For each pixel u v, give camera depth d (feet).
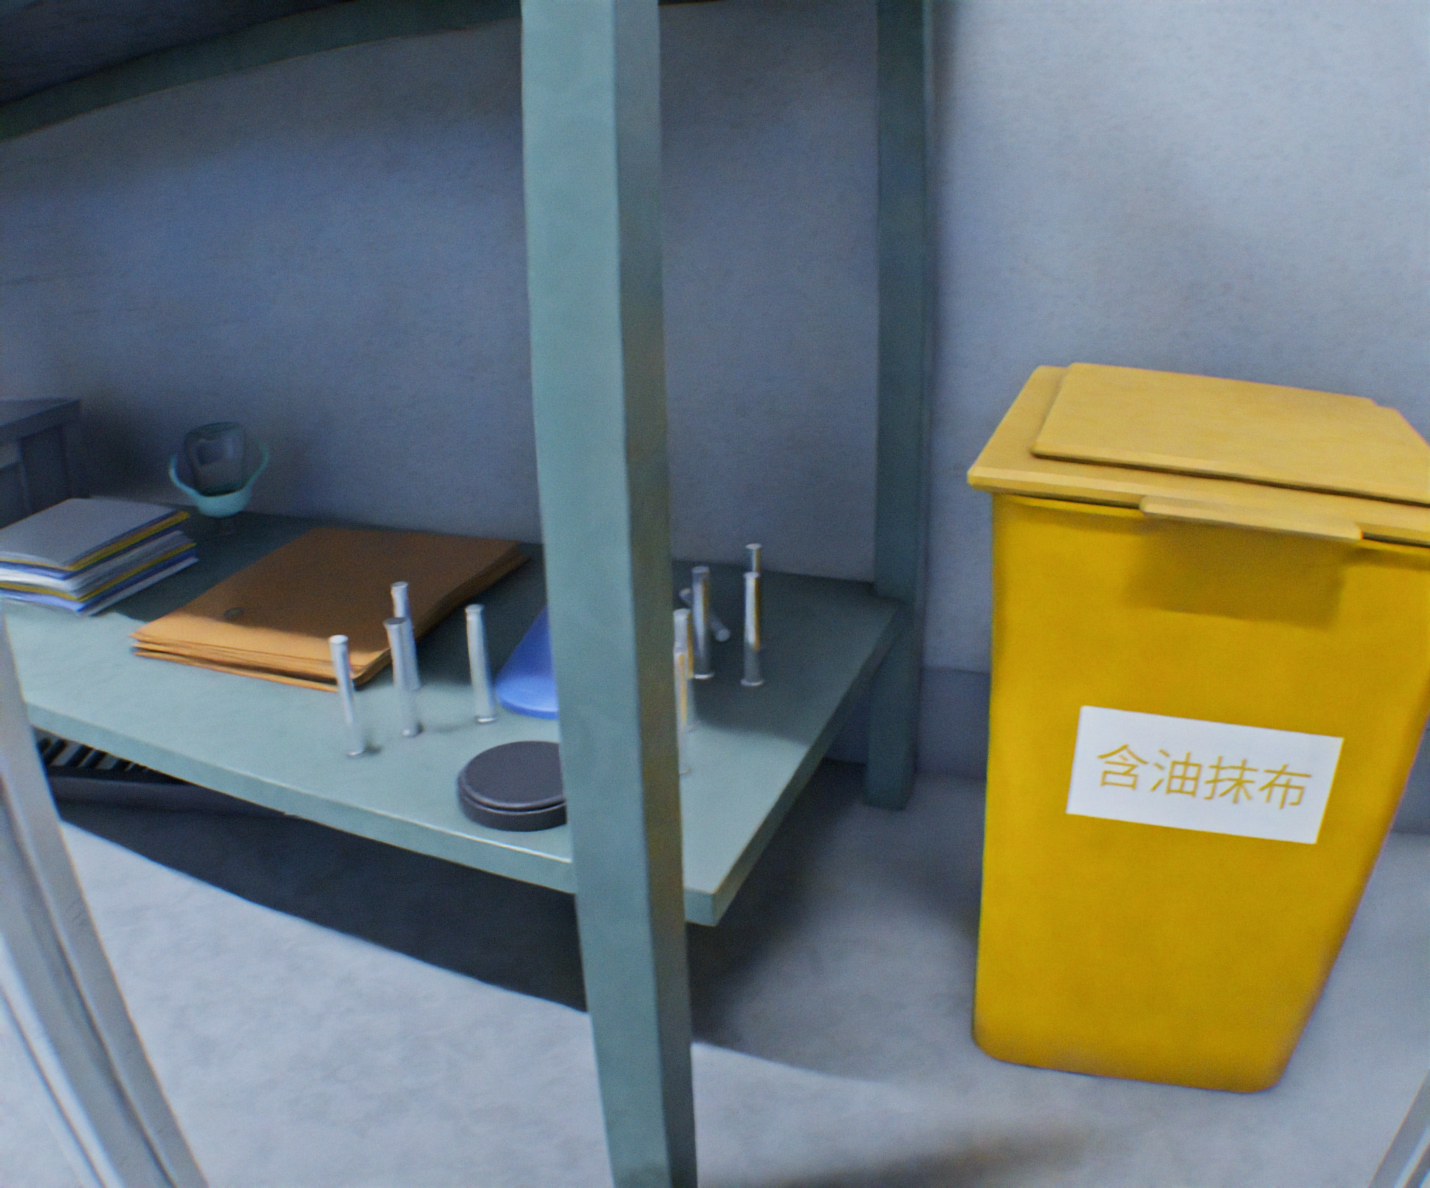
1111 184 2.975
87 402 4.770
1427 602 1.759
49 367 4.807
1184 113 2.819
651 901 1.686
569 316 1.393
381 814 2.311
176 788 3.532
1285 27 2.606
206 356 4.382
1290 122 2.708
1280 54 2.643
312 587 3.342
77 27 2.743
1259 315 2.946
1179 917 2.196
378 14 3.293
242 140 3.953
